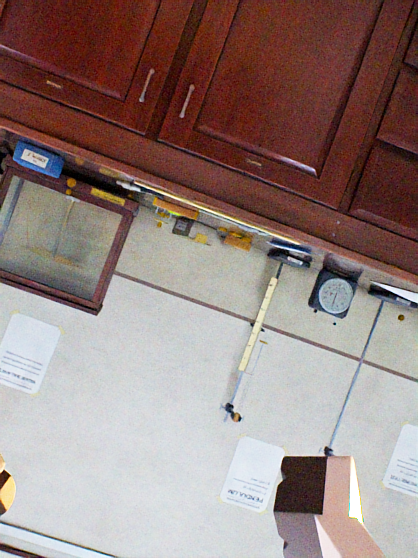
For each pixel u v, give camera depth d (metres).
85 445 2.319
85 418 2.316
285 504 0.108
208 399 2.363
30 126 1.495
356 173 1.593
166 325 2.336
